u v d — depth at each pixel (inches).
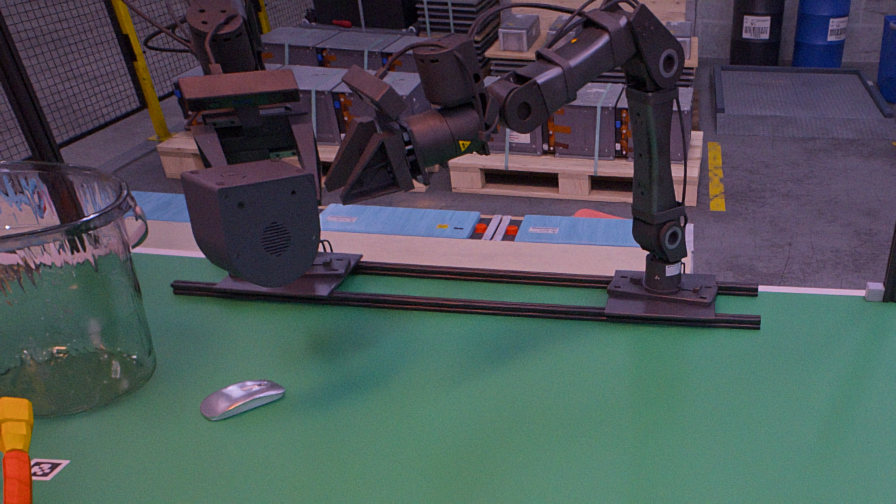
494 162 168.69
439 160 45.52
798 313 62.36
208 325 57.63
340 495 43.55
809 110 224.65
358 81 42.99
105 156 177.74
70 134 187.59
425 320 59.50
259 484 44.07
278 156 46.26
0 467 44.54
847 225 163.67
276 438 47.42
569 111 168.09
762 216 166.44
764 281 141.81
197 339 56.04
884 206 172.66
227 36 42.89
